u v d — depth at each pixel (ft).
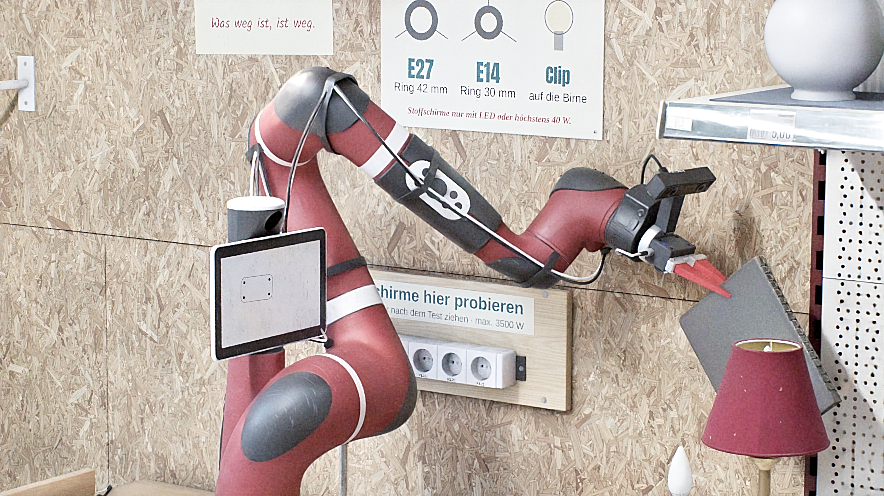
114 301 13.597
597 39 11.518
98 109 13.488
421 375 12.140
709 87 11.207
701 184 10.902
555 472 11.980
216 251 10.368
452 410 12.305
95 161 13.551
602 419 11.779
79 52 13.520
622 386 11.688
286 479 10.644
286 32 12.633
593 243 11.221
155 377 13.484
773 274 11.132
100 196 13.561
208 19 12.934
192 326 13.275
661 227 10.926
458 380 12.010
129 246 13.478
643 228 10.946
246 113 12.863
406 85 12.210
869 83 9.657
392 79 12.257
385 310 11.236
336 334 11.119
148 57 13.222
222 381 13.196
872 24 9.151
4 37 13.850
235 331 10.531
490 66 11.897
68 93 13.608
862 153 10.795
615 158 11.553
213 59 12.951
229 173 12.984
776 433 9.202
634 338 11.614
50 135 13.731
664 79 11.342
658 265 10.885
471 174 12.056
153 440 13.553
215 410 13.252
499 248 11.060
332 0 12.433
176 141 13.178
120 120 13.401
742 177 11.164
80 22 13.487
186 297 13.275
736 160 11.171
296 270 10.868
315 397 10.549
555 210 11.143
